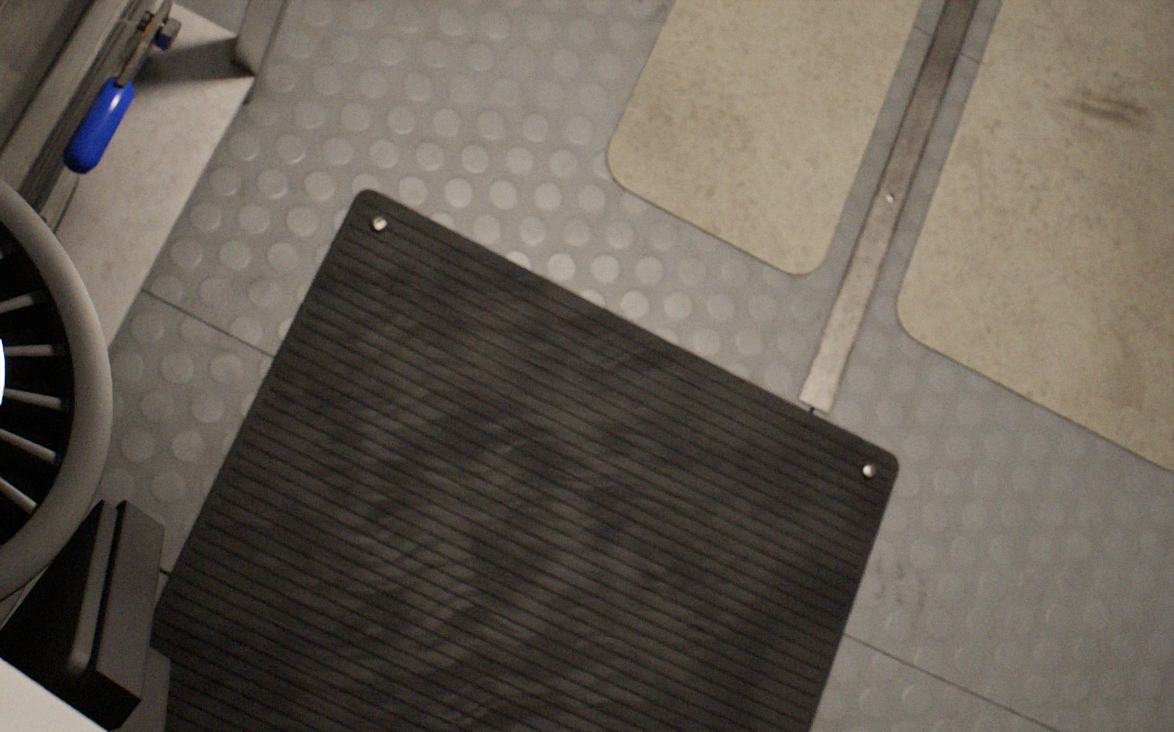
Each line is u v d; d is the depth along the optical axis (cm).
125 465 135.3
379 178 151.1
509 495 146.6
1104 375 172.8
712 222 161.9
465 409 147.4
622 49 164.1
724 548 152.2
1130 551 168.0
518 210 155.2
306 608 137.1
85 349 20.3
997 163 175.8
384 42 155.2
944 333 167.5
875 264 167.0
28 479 19.7
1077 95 182.3
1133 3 189.0
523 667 142.4
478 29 159.1
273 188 147.2
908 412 163.6
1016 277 172.5
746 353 159.3
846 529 157.1
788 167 166.7
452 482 145.0
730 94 166.8
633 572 148.6
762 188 164.9
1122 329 175.3
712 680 148.0
